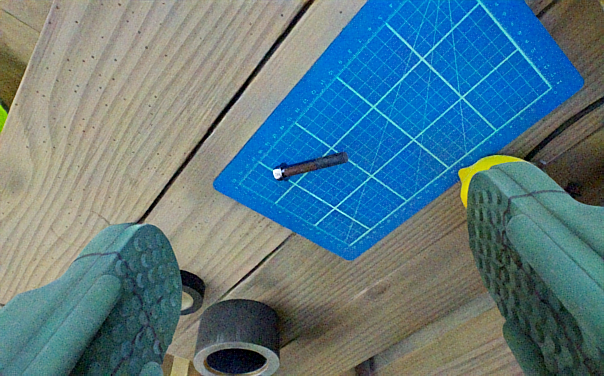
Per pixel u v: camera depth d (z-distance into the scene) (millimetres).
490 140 341
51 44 272
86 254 76
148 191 361
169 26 269
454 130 332
